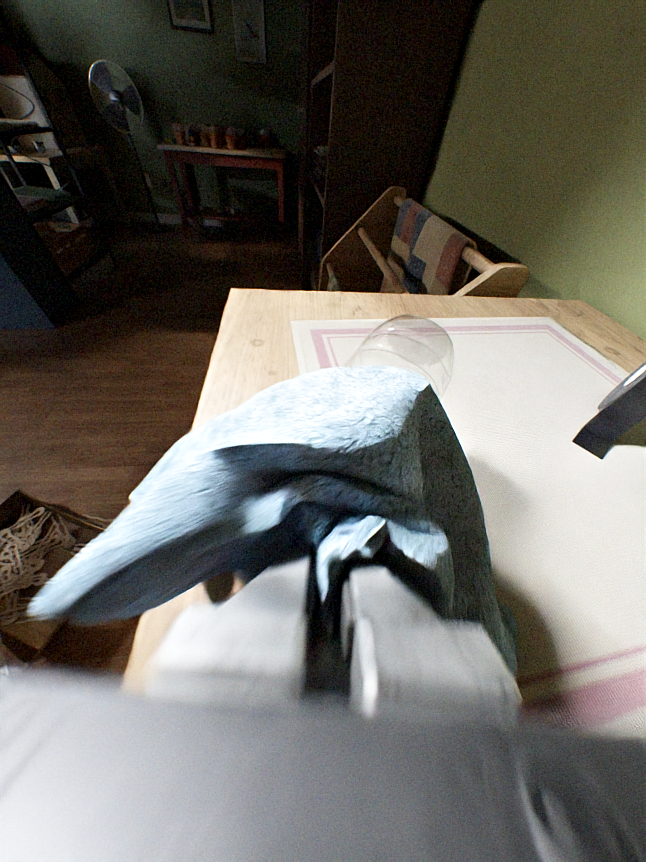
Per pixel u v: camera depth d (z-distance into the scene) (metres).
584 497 0.200
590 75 0.441
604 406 0.245
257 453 0.072
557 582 0.160
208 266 2.519
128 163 2.873
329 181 0.934
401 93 0.792
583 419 0.256
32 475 1.060
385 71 0.757
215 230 3.243
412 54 0.738
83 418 1.261
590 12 0.436
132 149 2.795
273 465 0.077
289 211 3.328
